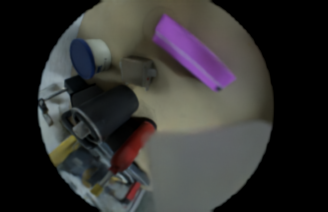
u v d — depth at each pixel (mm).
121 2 148
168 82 188
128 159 181
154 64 183
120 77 238
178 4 120
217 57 128
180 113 211
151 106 239
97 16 182
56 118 556
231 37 114
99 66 204
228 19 104
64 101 489
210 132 56
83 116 150
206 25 120
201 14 116
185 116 209
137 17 153
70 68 342
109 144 248
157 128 269
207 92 165
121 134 244
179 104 201
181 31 96
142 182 435
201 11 113
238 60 123
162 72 184
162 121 247
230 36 114
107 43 206
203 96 171
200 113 190
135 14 152
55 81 328
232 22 103
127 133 248
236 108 154
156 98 220
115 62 223
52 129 620
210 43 129
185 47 104
